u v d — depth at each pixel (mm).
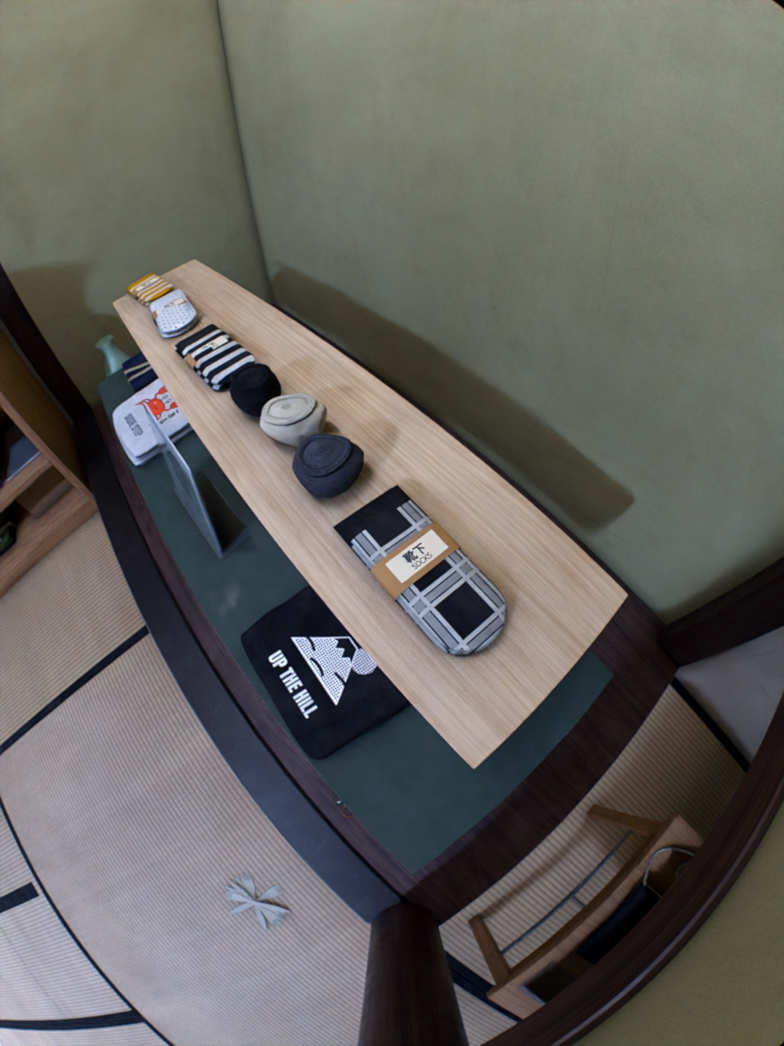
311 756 510
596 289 508
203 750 824
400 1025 190
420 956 351
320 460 411
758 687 595
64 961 402
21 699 846
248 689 778
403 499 424
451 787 498
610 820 607
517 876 654
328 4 303
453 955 551
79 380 1119
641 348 511
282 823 635
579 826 700
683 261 359
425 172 574
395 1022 197
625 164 318
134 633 968
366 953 564
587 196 401
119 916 554
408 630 378
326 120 606
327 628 590
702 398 466
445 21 265
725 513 531
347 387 541
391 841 460
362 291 1003
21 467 897
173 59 474
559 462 838
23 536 1052
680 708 812
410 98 447
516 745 522
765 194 193
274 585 660
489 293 691
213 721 737
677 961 103
